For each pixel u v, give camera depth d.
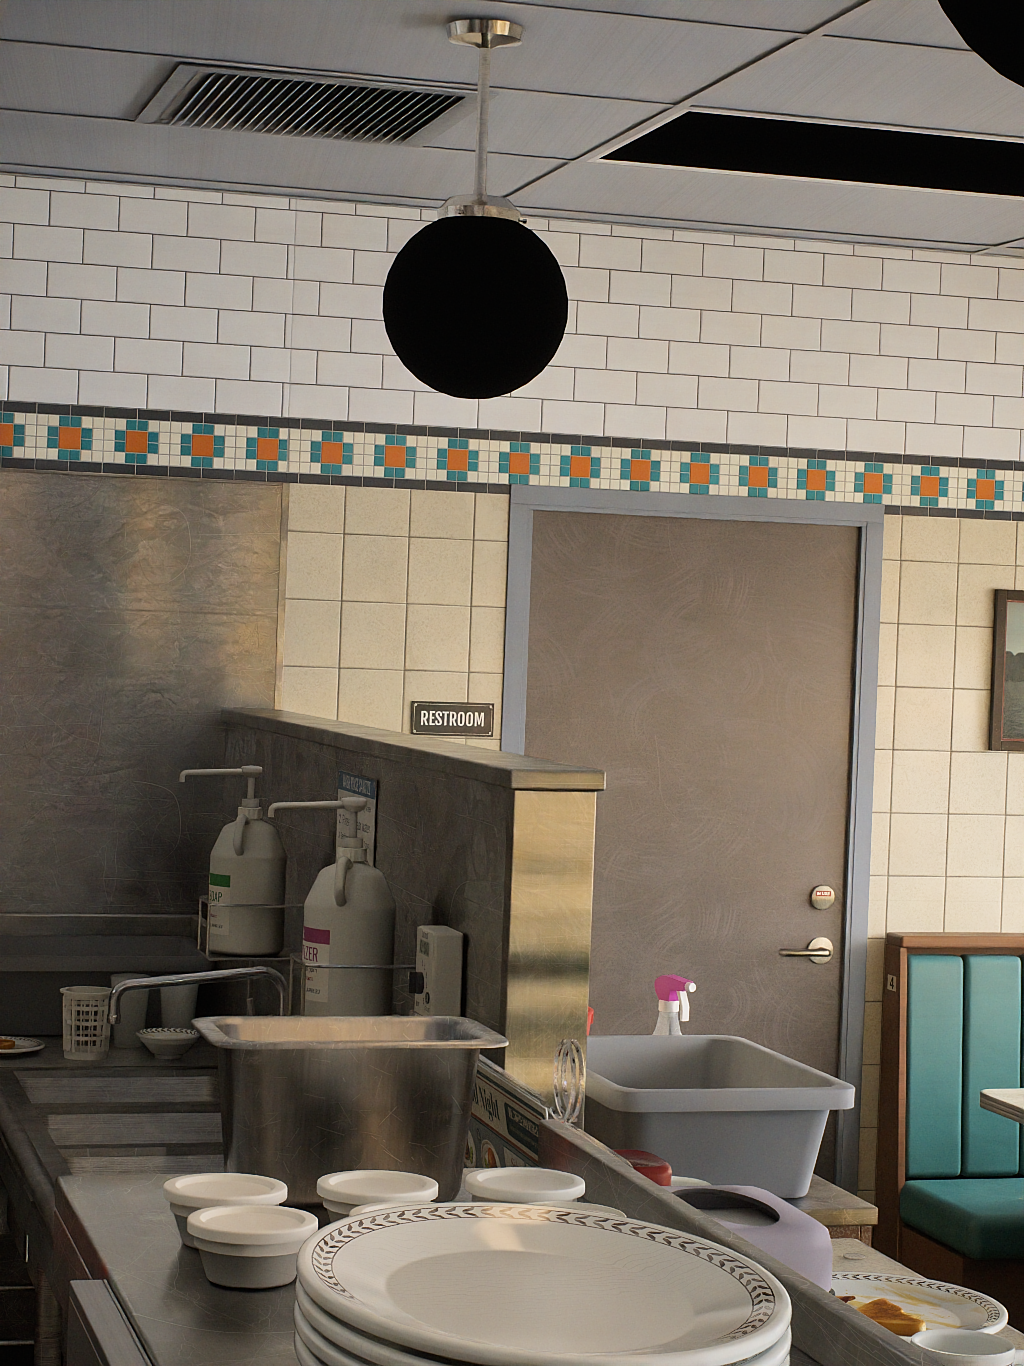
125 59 4.712
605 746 6.387
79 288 6.007
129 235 6.035
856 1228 4.032
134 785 6.070
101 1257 1.419
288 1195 1.546
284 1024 1.618
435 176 5.791
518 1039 3.826
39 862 6.016
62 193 5.992
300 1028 1.620
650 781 6.420
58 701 6.019
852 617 6.552
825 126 5.083
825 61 4.516
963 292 6.598
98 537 6.034
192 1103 4.915
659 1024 6.443
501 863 3.875
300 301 6.146
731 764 6.476
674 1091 3.958
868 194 5.815
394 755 4.477
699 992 6.468
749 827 6.493
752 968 6.504
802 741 6.525
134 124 5.318
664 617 6.419
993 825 6.657
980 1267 6.144
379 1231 1.266
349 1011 4.258
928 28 4.250
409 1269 1.226
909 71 4.568
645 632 6.407
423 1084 1.561
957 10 1.855
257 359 6.122
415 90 4.835
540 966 3.833
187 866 6.108
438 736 6.262
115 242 6.027
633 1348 1.104
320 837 5.084
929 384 6.579
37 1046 5.385
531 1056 3.832
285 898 5.308
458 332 4.209
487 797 3.959
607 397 6.354
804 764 6.528
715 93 4.813
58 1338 4.058
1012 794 6.669
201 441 6.092
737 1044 4.480
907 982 6.505
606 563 6.376
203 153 5.615
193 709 6.103
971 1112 6.531
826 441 6.509
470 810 4.049
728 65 4.574
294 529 6.156
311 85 4.849
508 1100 2.036
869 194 5.815
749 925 6.499
